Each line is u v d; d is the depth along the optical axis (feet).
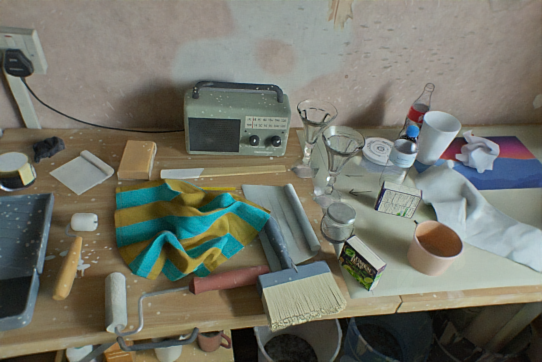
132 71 3.323
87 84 3.344
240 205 2.892
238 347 5.062
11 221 2.691
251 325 2.590
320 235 2.993
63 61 3.190
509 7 3.478
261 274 2.603
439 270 2.796
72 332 2.329
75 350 3.464
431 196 3.401
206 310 2.494
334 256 2.874
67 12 2.959
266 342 5.103
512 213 3.367
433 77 3.827
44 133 3.449
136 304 2.478
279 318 2.377
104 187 3.102
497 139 4.071
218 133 3.292
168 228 2.853
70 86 3.335
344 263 2.781
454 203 3.239
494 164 3.788
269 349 5.053
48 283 2.520
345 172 3.508
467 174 3.650
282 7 3.157
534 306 4.192
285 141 3.417
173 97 3.538
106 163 3.281
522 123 4.322
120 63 3.264
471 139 3.786
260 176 3.364
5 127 3.504
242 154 3.470
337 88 3.737
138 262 2.617
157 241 2.639
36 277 2.427
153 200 3.055
